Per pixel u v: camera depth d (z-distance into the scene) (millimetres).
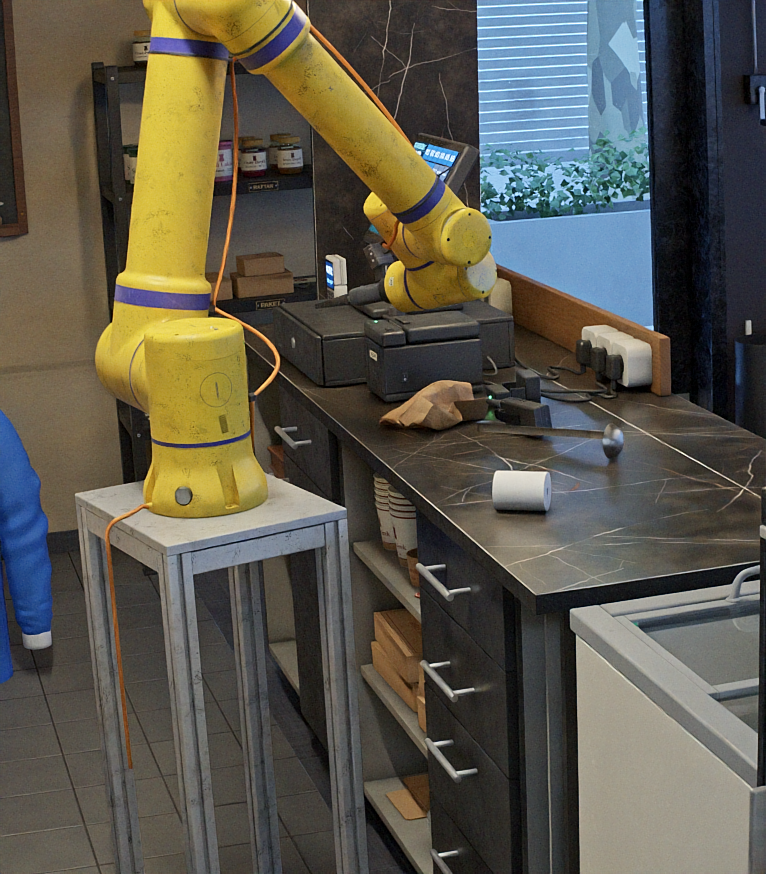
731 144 6361
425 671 3281
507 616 2819
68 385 5927
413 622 3797
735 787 2115
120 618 5398
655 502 2994
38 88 5695
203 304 3132
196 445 2976
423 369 3736
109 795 3281
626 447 3330
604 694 2497
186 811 2979
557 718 2799
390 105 4580
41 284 5833
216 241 5956
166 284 3084
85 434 5977
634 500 3011
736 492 3024
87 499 3121
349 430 3548
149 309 3088
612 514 2944
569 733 2663
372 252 3499
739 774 2101
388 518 3748
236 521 2958
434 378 3747
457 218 3175
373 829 4004
